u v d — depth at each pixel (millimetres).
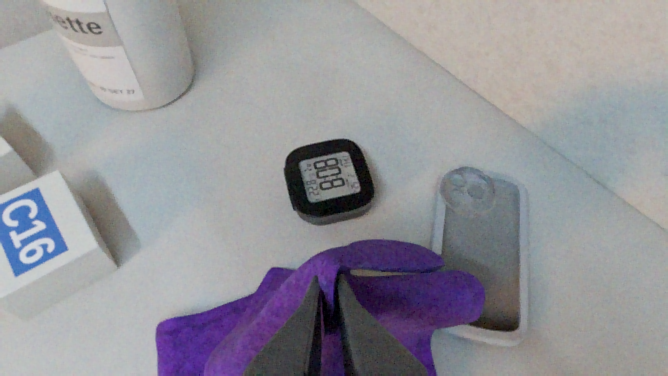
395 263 254
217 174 451
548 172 469
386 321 246
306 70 532
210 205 433
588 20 389
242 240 415
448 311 264
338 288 203
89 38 405
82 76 511
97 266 377
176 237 414
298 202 404
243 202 436
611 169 449
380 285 235
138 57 431
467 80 526
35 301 362
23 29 895
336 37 563
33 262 350
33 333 367
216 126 483
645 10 354
